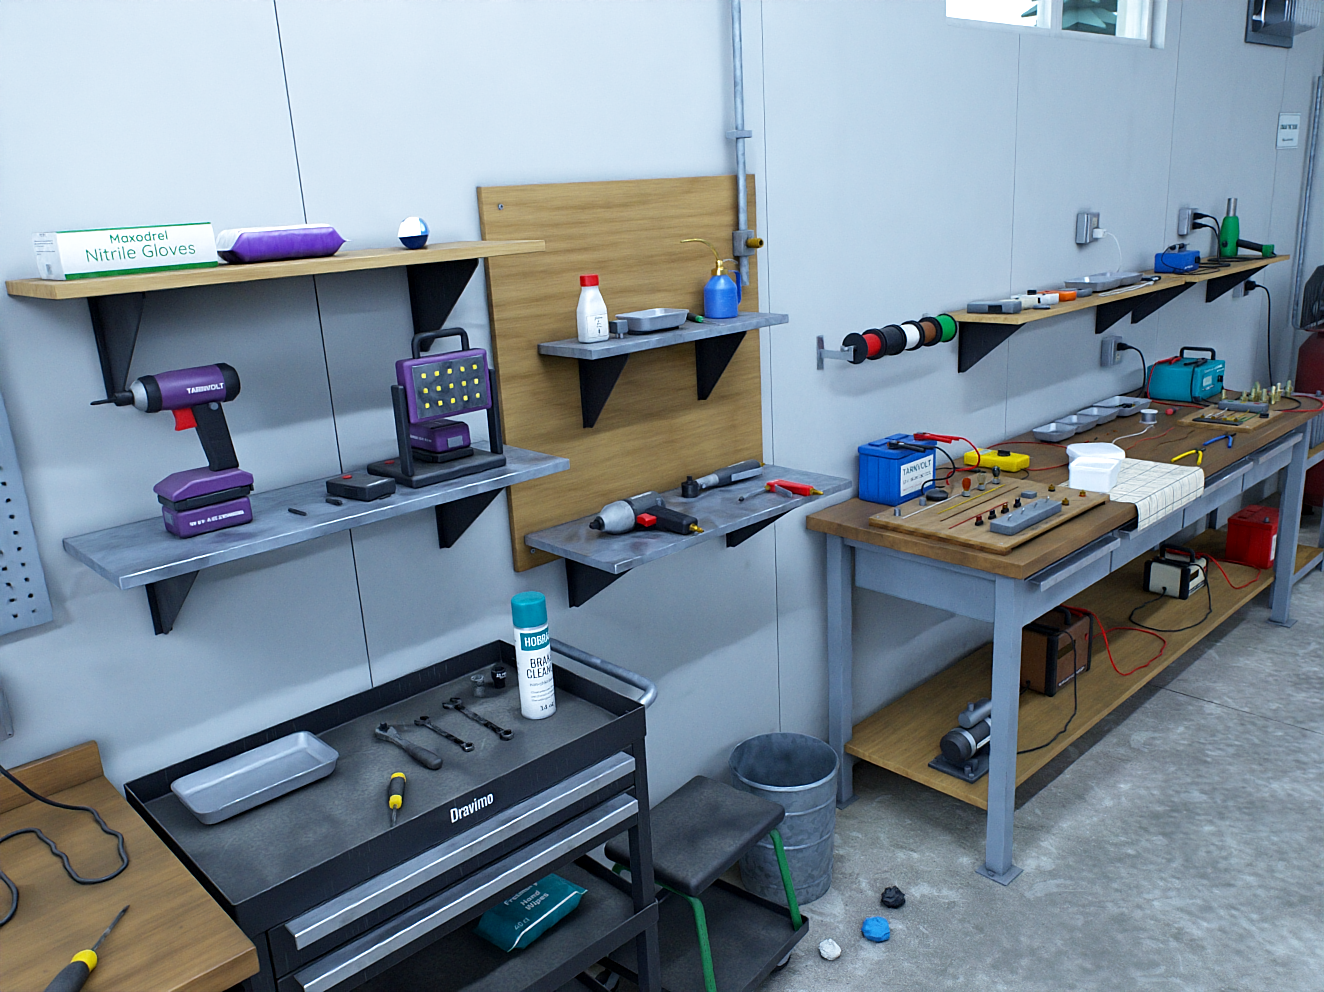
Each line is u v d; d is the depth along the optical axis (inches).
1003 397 142.29
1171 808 120.13
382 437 79.53
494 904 68.83
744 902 102.73
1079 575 111.13
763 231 104.49
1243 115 182.83
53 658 66.34
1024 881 109.26
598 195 88.78
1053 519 107.21
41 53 60.56
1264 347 209.67
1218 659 155.20
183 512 63.51
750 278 103.24
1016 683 104.69
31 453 63.60
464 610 87.33
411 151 77.28
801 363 111.92
